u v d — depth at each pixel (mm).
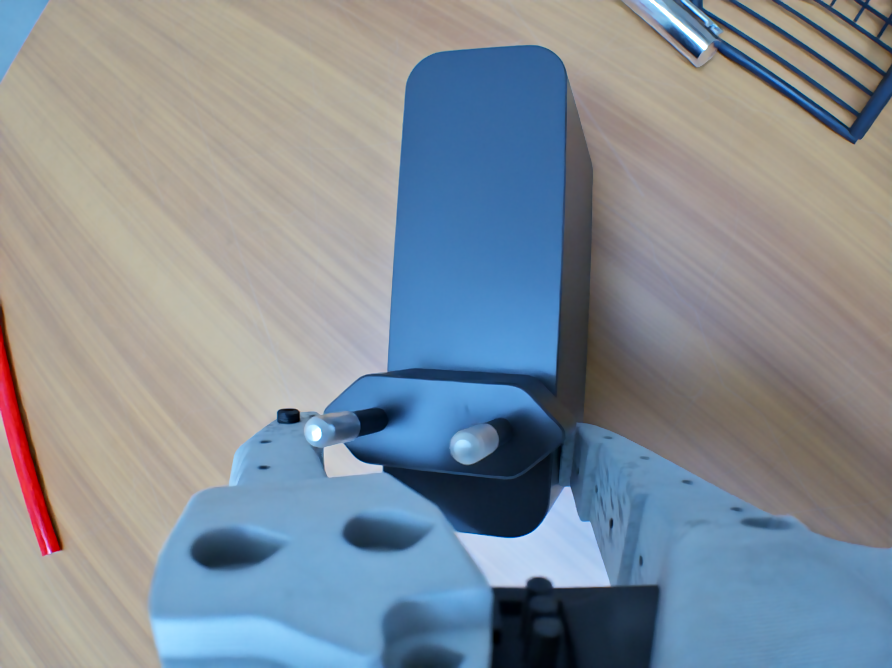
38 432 212
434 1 172
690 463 147
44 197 217
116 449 199
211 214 191
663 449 149
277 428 99
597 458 99
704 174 149
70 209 212
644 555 77
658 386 150
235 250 187
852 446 135
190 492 189
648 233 153
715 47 141
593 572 152
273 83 187
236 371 185
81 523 204
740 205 146
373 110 176
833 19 139
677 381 149
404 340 109
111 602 199
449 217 108
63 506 207
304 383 178
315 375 177
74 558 205
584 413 155
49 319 212
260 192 186
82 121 213
